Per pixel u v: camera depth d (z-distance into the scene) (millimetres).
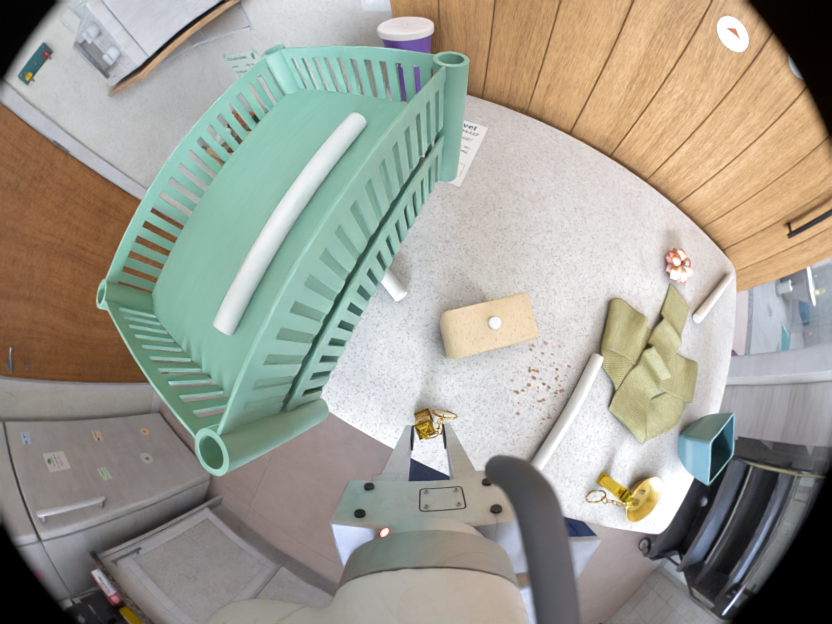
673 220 319
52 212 321
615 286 313
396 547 71
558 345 309
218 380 174
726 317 267
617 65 207
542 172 360
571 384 296
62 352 476
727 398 676
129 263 163
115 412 807
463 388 312
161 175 159
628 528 226
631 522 213
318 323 168
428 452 300
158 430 969
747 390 540
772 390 353
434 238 354
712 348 264
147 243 818
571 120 362
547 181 356
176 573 395
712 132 164
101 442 573
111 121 402
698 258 299
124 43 144
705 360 264
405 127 143
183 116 682
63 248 415
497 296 330
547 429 288
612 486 227
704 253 298
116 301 152
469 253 345
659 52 136
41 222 284
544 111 380
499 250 341
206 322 185
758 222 178
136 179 636
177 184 840
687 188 290
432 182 253
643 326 281
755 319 806
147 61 257
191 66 559
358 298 217
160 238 188
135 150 567
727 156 167
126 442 712
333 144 185
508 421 297
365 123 197
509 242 342
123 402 863
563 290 322
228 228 201
